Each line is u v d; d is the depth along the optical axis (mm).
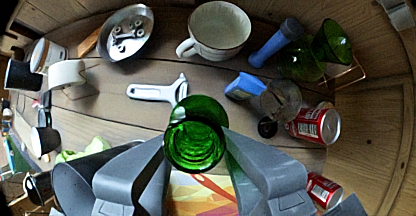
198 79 279
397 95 223
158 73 272
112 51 247
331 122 186
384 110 310
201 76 280
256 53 252
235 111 288
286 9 257
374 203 234
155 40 268
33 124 217
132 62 265
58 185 76
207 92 282
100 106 259
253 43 288
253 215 55
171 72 274
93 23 246
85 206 106
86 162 96
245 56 287
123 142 267
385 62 210
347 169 497
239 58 286
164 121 275
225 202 287
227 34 276
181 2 256
